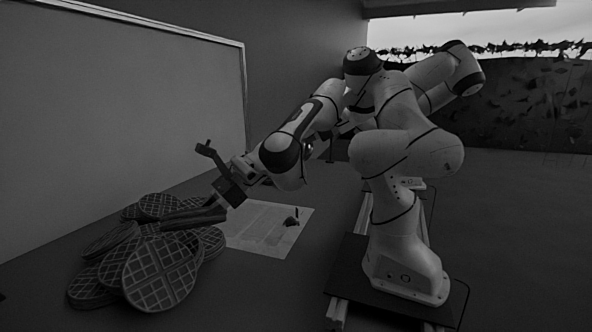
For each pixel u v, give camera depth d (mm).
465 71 846
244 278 729
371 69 709
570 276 1872
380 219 616
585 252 2139
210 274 745
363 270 691
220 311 621
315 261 799
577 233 2419
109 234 844
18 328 569
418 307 572
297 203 1194
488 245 2264
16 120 782
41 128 844
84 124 966
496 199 3176
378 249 632
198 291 683
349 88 780
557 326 1480
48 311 616
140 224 1011
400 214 582
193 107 1485
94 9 929
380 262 629
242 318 602
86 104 964
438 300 580
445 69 827
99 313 613
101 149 1035
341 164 1777
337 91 759
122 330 570
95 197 1033
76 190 965
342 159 4959
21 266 774
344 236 849
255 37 2389
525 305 1633
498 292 1744
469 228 2539
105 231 969
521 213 2821
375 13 9165
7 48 743
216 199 699
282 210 1128
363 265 697
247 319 599
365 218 974
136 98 1151
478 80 832
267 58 2661
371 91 747
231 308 630
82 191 985
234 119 1877
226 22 1960
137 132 1175
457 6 8315
